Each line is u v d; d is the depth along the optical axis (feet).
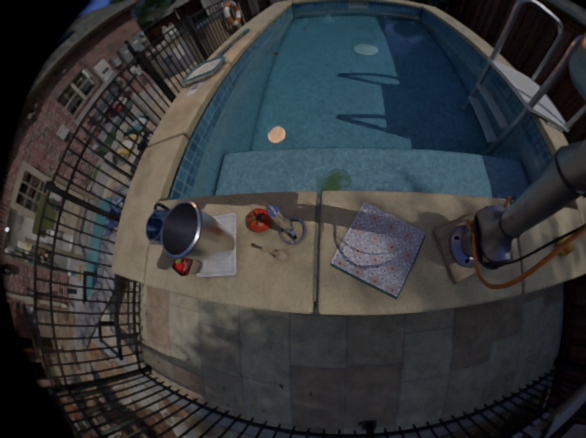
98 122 2.017
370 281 1.317
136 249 1.478
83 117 1.439
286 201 1.521
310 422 3.224
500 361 3.306
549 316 3.415
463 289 1.262
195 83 2.319
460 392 3.200
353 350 3.780
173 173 1.840
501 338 3.511
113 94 2.152
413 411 3.181
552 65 2.271
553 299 3.550
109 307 4.048
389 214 1.446
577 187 0.233
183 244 1.109
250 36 2.862
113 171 6.101
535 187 0.422
